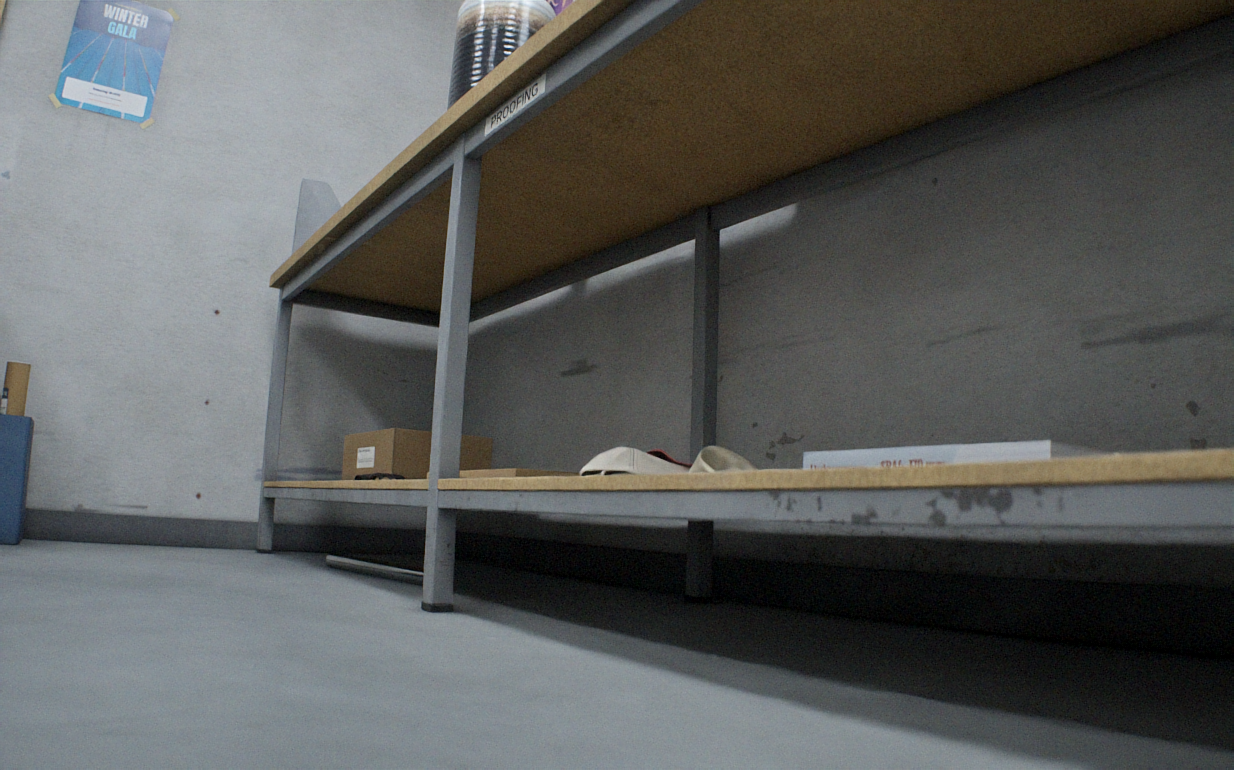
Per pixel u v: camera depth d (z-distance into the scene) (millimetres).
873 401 1516
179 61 2554
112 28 2428
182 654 824
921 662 993
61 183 2319
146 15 2495
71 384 2299
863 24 1077
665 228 1919
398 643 1015
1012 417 1282
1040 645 1116
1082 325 1199
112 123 2418
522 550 2480
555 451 2409
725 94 1300
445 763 538
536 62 1223
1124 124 1165
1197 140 1072
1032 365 1263
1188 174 1080
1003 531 1270
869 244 1563
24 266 2243
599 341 2288
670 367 2021
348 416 2807
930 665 971
